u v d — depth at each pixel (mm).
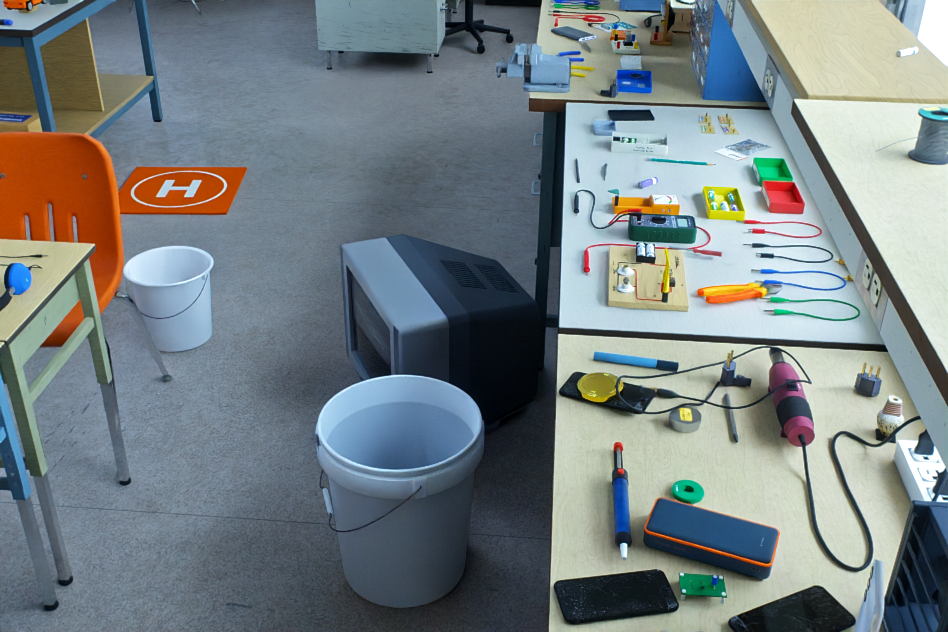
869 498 1382
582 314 1800
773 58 1849
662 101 2804
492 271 3078
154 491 2762
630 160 2428
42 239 2904
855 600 1222
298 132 5142
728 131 2600
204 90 5696
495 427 3010
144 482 2793
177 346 3352
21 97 4660
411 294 2817
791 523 1337
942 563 1133
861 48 1742
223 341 3424
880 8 1983
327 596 2439
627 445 1477
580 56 3168
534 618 2386
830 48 1740
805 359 1680
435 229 4188
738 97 2807
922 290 1005
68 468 2842
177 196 4421
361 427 2489
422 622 2372
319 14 5880
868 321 1789
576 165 2386
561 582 1230
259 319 3551
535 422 3049
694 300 1847
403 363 2710
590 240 2055
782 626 1175
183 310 3287
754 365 1663
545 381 3237
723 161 2429
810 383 1549
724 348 1707
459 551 2409
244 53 6323
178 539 2602
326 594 2445
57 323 2387
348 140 5053
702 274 1934
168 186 4512
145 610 2396
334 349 3388
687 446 1476
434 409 2491
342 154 4891
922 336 940
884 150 1331
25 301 2225
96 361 2582
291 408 3097
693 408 1526
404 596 2382
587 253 1983
